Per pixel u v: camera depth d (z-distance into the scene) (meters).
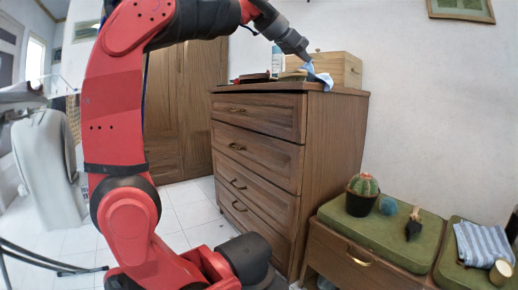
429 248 0.360
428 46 0.489
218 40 1.639
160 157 1.606
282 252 0.743
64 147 0.728
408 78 0.598
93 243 0.847
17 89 0.218
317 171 0.643
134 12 0.204
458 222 0.419
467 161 0.441
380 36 0.646
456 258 0.290
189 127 1.705
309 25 0.942
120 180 0.269
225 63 1.741
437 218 0.472
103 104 0.234
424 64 0.526
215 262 0.519
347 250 0.478
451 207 0.500
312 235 0.648
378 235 0.456
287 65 0.810
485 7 0.214
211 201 1.502
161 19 0.236
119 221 0.248
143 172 0.311
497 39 0.229
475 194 0.411
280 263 0.765
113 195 0.245
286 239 0.701
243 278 0.532
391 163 0.726
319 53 0.682
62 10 1.559
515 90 0.222
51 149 0.654
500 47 0.230
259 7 0.425
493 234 0.268
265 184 0.755
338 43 0.829
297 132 0.568
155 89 1.443
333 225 0.559
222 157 1.073
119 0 0.212
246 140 0.839
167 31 0.269
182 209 1.364
